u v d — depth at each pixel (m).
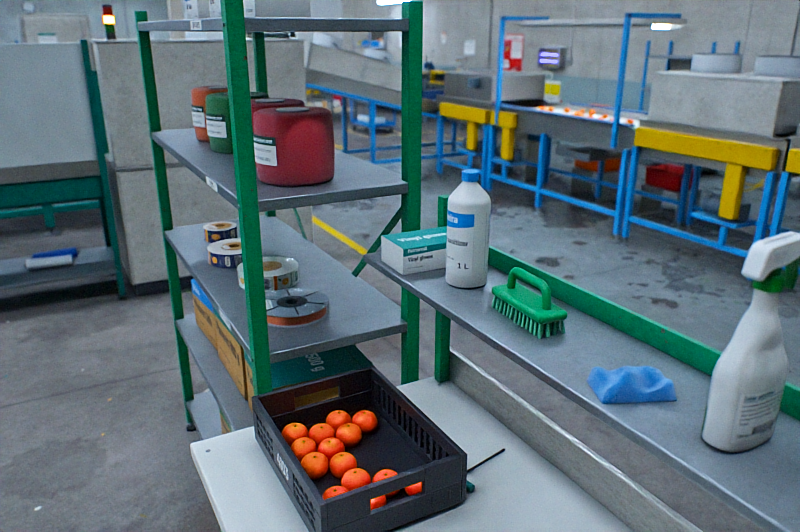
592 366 1.032
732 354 0.794
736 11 7.754
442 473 1.227
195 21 1.629
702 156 4.799
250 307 1.607
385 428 1.506
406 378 1.915
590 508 1.278
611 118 6.048
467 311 1.233
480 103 7.191
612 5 9.347
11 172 3.935
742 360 0.784
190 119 4.334
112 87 4.058
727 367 0.794
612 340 1.118
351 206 6.855
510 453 1.444
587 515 1.260
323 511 1.117
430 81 12.592
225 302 1.986
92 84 3.974
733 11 7.786
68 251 4.572
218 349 2.486
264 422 1.368
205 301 2.577
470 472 1.382
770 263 0.749
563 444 1.360
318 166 1.666
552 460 1.402
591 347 1.094
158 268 4.527
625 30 5.212
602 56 9.661
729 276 4.913
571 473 1.353
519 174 8.355
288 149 1.624
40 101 3.899
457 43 12.821
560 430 1.370
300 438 1.397
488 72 7.547
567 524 1.237
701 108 4.804
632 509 1.213
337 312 1.916
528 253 5.417
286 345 1.716
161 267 4.535
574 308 1.246
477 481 1.354
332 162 1.714
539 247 5.566
